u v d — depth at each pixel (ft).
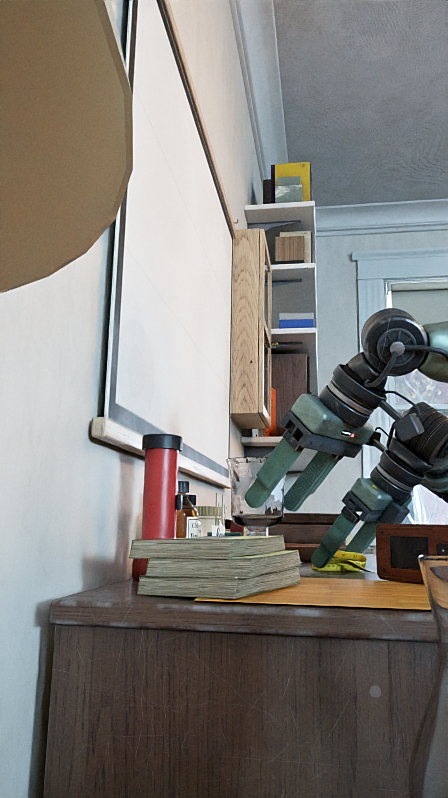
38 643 1.904
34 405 1.900
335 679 1.688
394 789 1.611
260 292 6.026
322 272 11.343
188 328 3.903
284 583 2.126
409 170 9.997
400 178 10.231
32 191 0.624
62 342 2.114
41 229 0.618
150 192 3.060
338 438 2.358
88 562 2.320
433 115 8.652
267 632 1.690
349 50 7.498
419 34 7.235
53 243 0.602
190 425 3.922
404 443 2.927
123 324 2.609
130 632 1.801
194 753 1.705
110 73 0.409
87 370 2.337
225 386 5.392
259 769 1.671
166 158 3.395
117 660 1.790
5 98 0.639
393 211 11.138
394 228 11.259
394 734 1.637
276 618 1.689
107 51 0.400
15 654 1.761
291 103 8.461
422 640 1.627
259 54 7.461
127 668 1.781
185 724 1.724
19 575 1.791
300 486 2.591
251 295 6.028
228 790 1.672
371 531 3.183
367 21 7.063
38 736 1.896
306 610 1.689
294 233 7.625
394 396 10.917
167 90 3.440
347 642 1.703
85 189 0.538
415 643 1.675
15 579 1.767
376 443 3.099
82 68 0.508
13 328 1.776
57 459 2.060
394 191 10.631
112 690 1.774
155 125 3.173
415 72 7.840
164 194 3.340
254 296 6.020
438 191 10.605
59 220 0.590
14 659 1.755
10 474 1.748
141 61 2.935
